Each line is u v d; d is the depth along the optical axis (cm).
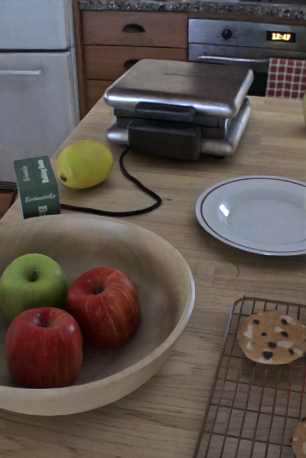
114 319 54.4
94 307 53.9
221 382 54.9
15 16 223.1
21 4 219.7
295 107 116.4
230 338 60.1
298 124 108.6
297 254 68.8
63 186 88.8
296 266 70.4
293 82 219.7
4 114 250.1
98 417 51.6
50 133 250.5
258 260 71.7
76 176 83.5
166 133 90.5
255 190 83.7
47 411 45.9
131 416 51.6
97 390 44.3
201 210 77.9
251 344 55.7
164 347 47.2
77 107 249.9
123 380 45.0
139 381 47.9
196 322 62.4
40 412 46.2
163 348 47.2
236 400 52.9
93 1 225.3
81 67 241.8
